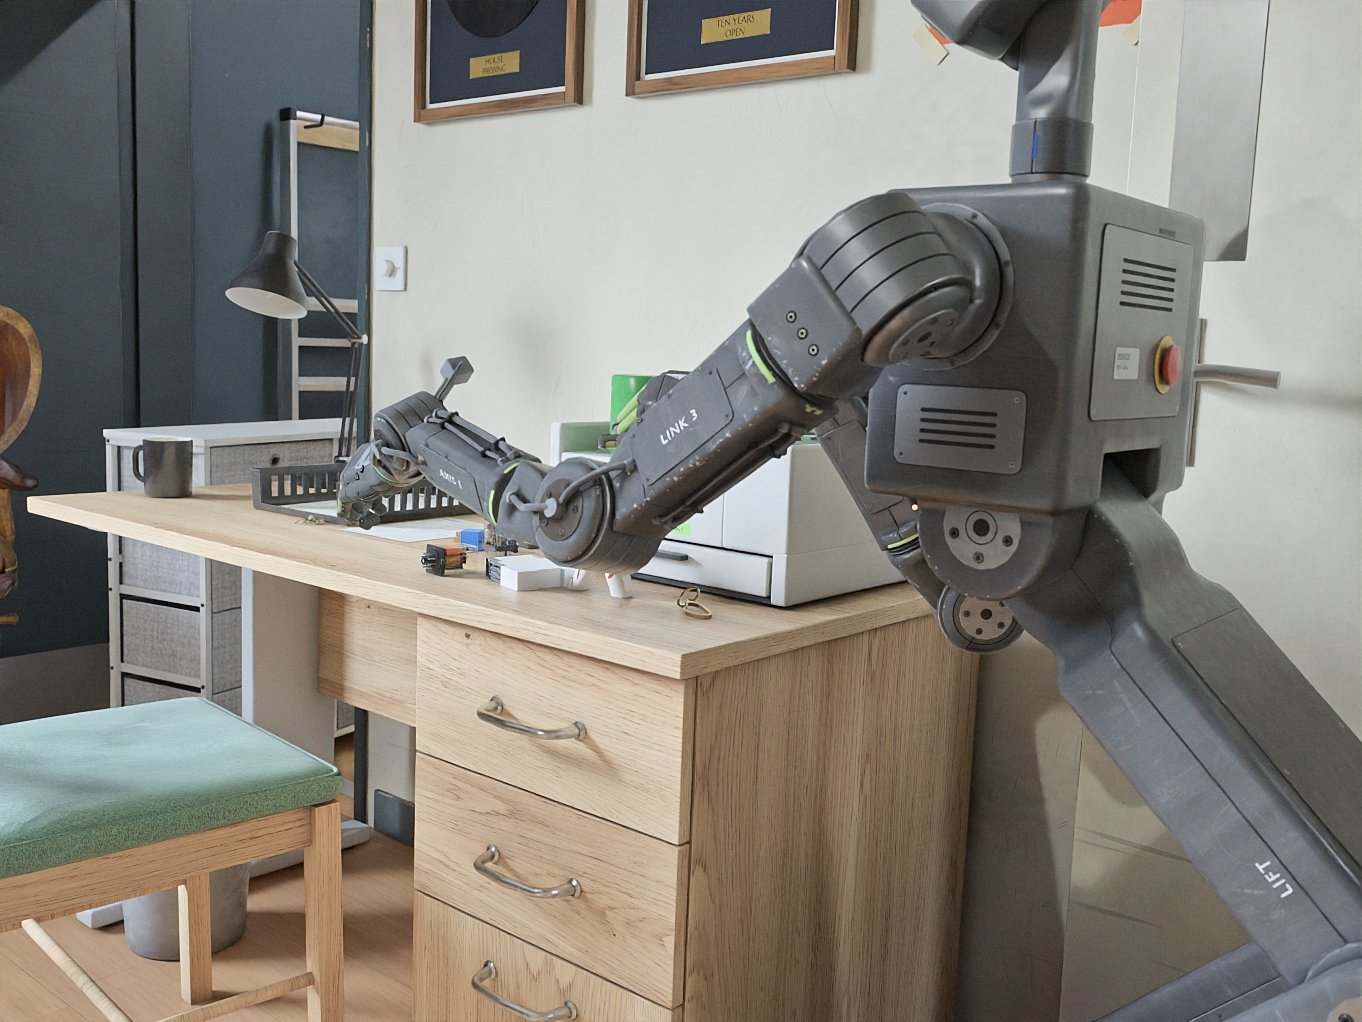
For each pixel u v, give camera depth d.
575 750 1.349
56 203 3.069
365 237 2.562
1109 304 0.958
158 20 3.258
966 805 1.736
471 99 2.334
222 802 1.529
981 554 0.992
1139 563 0.988
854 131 1.839
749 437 0.961
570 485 1.034
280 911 2.304
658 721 1.270
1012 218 0.935
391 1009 1.986
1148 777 0.940
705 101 2.007
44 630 3.163
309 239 3.783
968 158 1.728
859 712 1.496
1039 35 1.037
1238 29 1.348
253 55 3.583
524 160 2.275
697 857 1.289
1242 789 0.899
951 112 1.740
